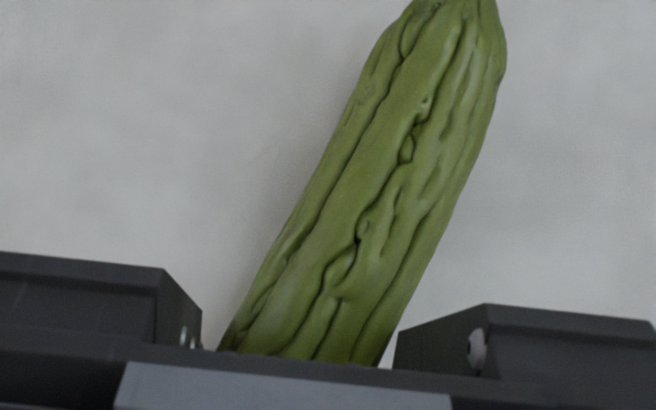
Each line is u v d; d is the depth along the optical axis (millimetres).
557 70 247
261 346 202
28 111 237
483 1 222
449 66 213
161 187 237
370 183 206
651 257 245
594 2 250
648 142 247
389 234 205
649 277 244
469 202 242
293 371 115
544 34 248
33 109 237
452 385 116
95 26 240
